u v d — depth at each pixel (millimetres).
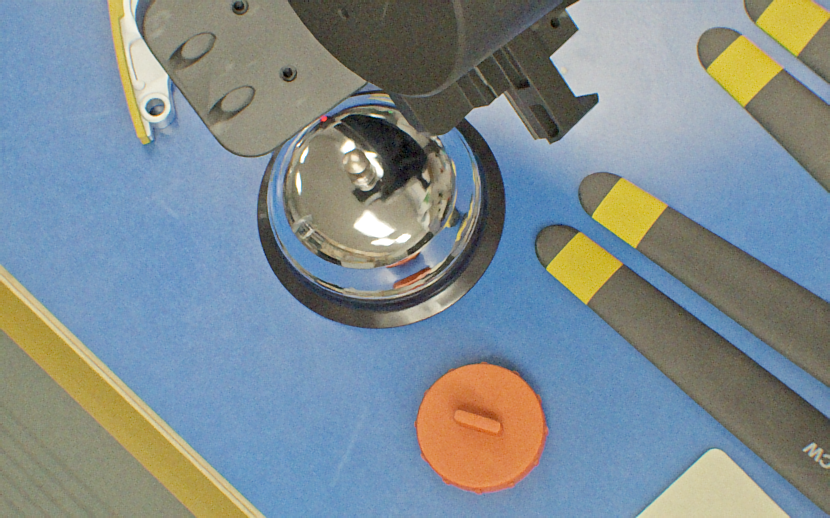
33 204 650
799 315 603
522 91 531
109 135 652
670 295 616
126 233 643
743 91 624
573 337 616
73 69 659
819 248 613
